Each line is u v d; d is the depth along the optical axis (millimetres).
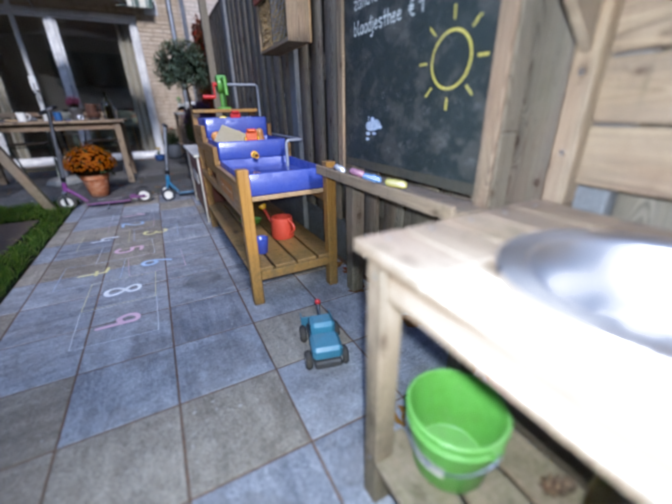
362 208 1427
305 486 761
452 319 390
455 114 814
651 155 546
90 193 3427
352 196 1385
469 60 749
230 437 880
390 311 534
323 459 820
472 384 688
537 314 319
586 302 517
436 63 834
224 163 1604
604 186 614
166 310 1450
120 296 1568
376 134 1120
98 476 792
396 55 956
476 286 371
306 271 1772
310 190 1456
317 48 1690
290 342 1234
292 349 1198
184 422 925
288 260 1491
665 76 513
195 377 1081
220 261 1912
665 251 459
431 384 708
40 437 890
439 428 733
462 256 448
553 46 735
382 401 608
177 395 1014
